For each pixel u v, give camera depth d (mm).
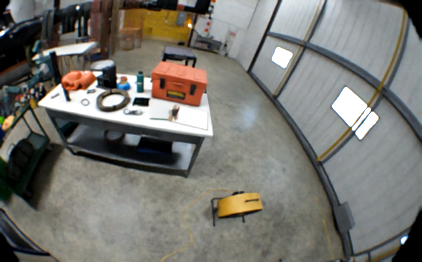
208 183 1632
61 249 361
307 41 2863
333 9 1627
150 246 879
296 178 2078
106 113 828
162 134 1007
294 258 926
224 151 2128
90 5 1340
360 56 1323
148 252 823
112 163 1395
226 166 1915
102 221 867
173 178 1547
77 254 446
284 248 1062
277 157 2378
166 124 940
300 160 2517
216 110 2957
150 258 780
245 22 6981
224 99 3470
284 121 3686
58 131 890
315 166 2442
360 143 1438
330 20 1879
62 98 749
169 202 1308
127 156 1316
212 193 1539
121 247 757
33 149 738
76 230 637
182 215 1237
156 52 5215
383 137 908
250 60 6645
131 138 1507
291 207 1584
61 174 950
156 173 1523
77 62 2989
